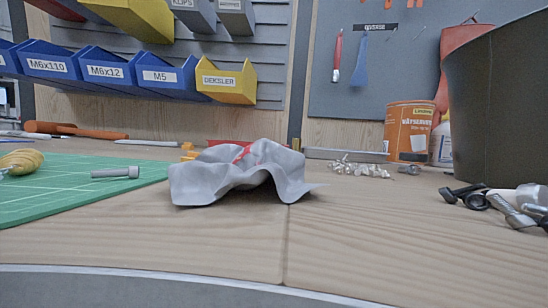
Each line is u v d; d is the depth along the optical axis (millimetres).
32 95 920
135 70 652
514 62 300
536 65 285
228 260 88
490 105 326
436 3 740
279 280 80
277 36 803
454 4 736
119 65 630
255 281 80
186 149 594
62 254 89
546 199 189
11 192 151
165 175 227
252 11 750
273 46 807
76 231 107
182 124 872
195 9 677
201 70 607
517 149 305
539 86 284
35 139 583
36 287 84
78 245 95
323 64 786
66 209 131
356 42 770
